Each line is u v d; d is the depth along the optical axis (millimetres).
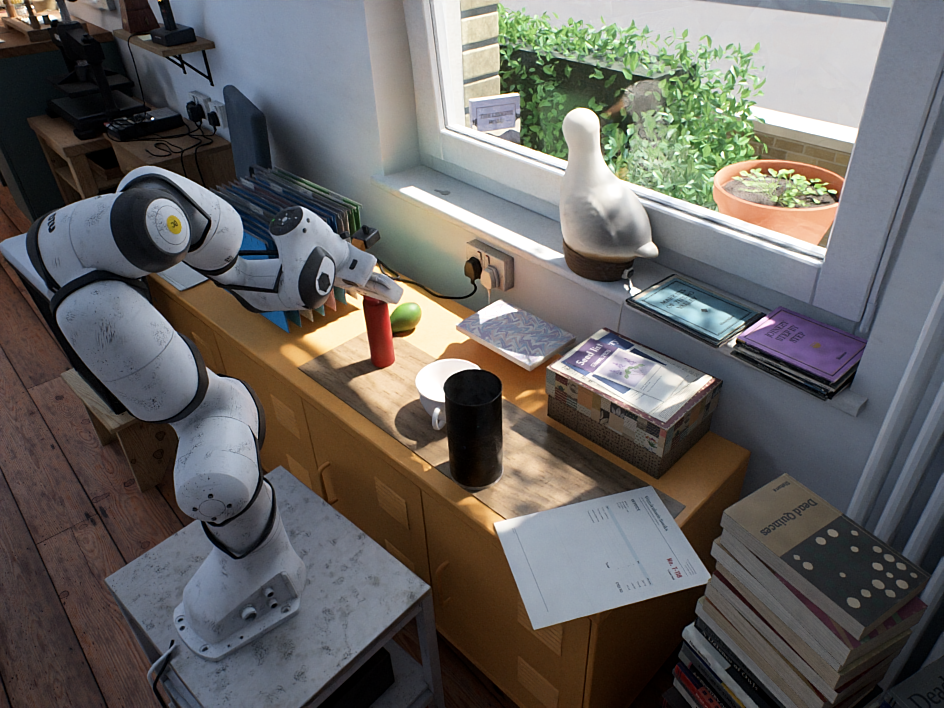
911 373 966
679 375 1308
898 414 1004
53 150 3241
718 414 1415
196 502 929
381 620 1166
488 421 1173
